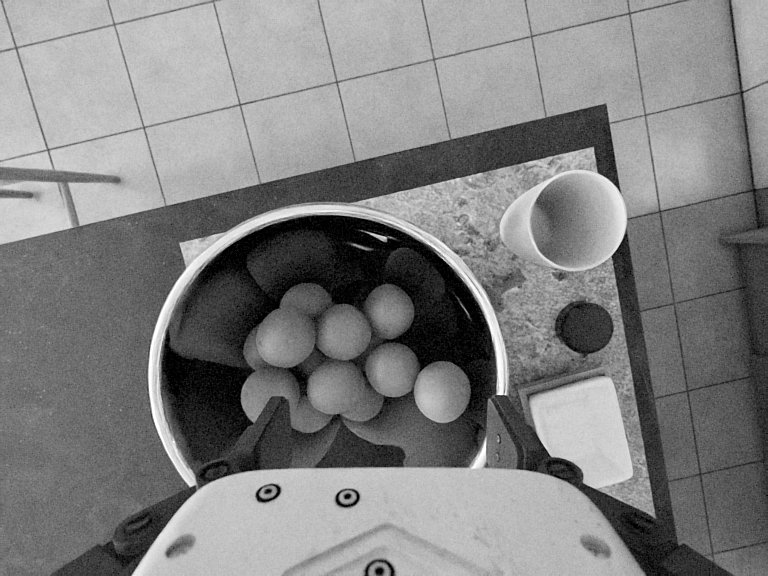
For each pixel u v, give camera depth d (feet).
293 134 4.180
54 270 1.337
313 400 1.066
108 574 0.301
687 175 4.286
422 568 0.228
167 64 4.090
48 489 1.417
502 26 4.100
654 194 4.302
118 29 4.048
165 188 4.218
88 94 4.109
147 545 0.327
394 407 1.294
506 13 4.087
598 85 4.175
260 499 0.280
